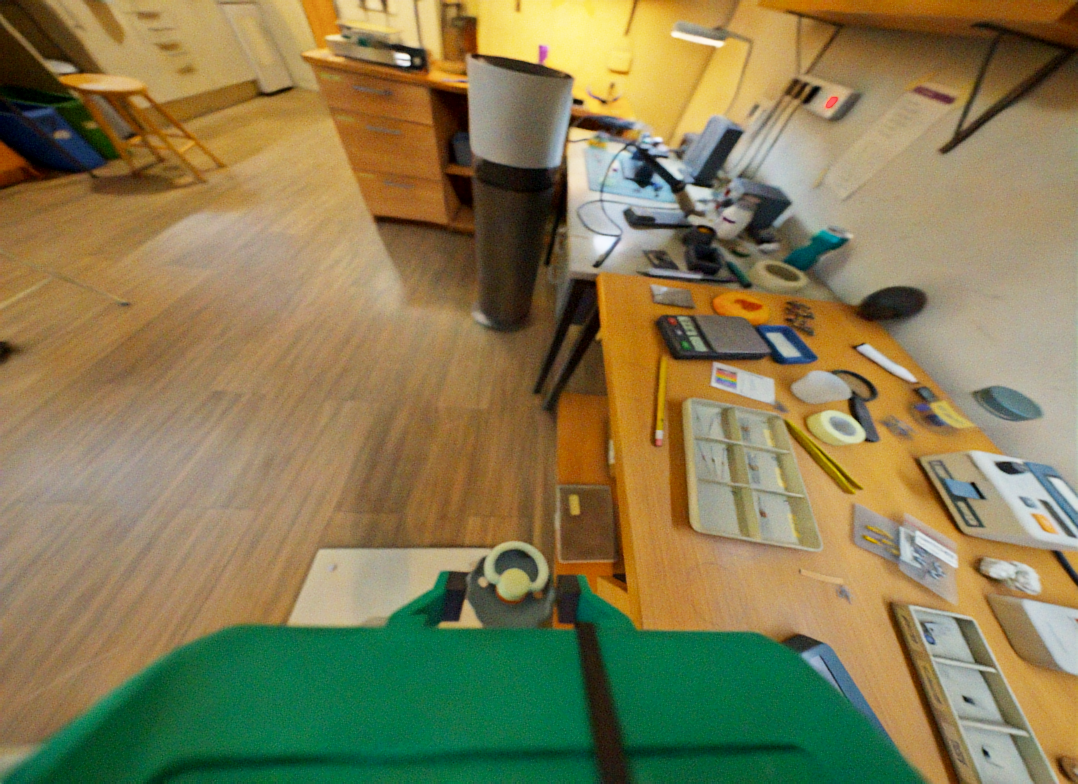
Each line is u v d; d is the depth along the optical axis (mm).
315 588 742
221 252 1442
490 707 77
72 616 663
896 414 419
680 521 290
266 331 1202
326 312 1309
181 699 73
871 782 68
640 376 399
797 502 313
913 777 70
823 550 294
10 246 1273
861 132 681
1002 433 427
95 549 735
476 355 1286
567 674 88
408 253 1658
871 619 263
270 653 87
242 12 2449
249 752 64
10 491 778
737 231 719
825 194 744
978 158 492
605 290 507
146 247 1388
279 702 74
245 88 2659
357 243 1645
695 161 950
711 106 1333
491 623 122
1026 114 449
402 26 1333
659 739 73
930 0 434
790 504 314
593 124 1623
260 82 2722
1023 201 440
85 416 913
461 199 1952
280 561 773
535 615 132
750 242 761
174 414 955
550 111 672
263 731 68
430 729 71
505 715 76
